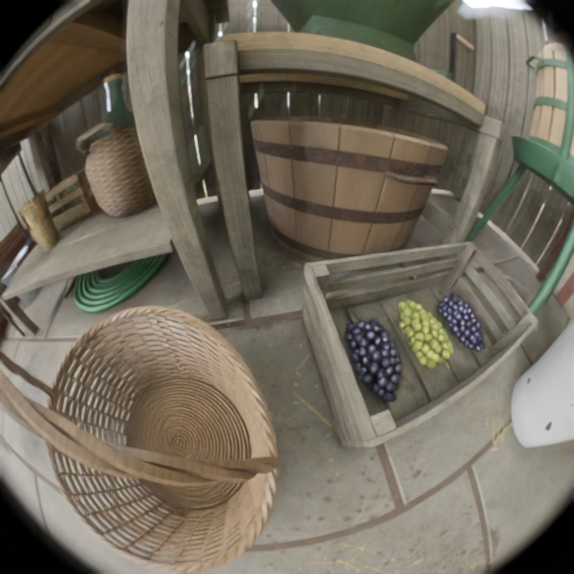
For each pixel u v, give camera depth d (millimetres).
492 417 216
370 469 207
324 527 140
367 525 132
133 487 130
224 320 408
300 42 173
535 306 255
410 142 260
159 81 116
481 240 665
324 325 248
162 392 281
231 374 224
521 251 645
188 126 580
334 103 631
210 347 231
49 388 109
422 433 236
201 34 219
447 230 516
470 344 305
